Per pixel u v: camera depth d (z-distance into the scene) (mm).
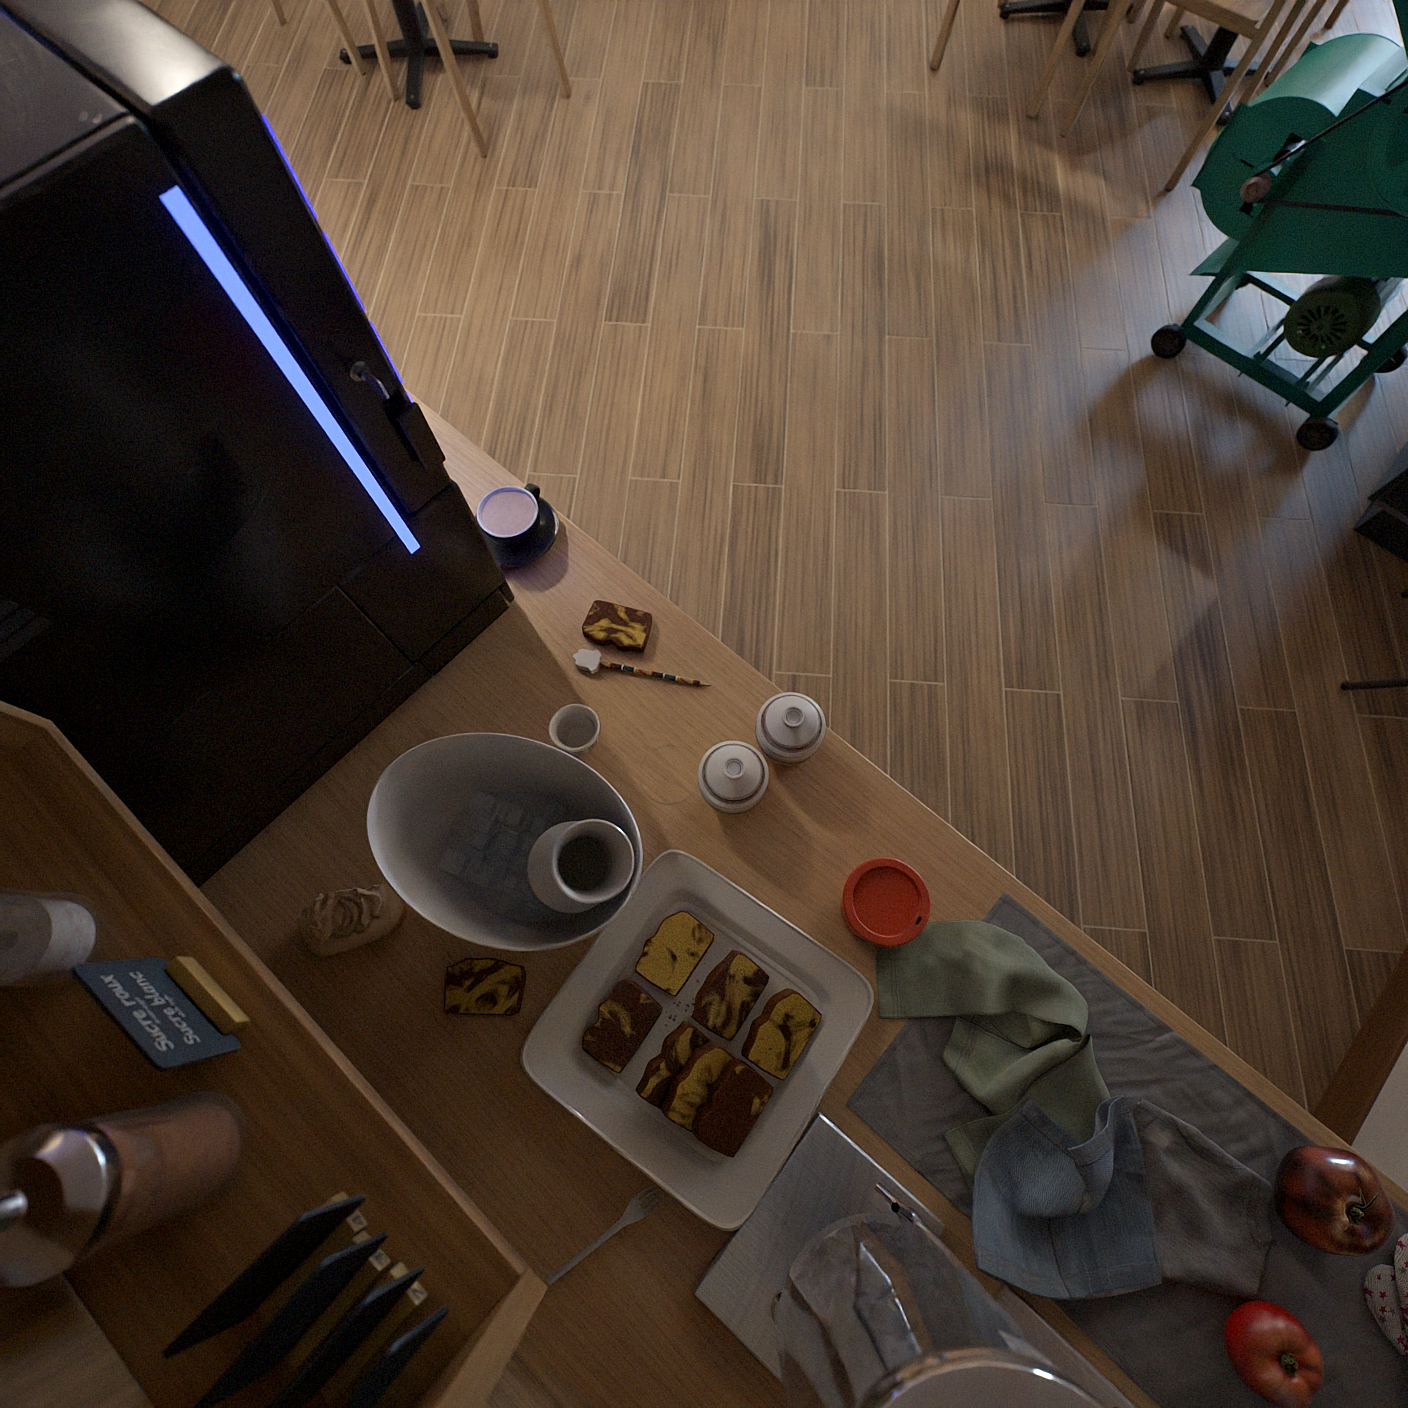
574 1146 846
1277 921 1811
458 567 912
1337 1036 1725
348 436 669
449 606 950
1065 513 2203
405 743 1008
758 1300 782
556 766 829
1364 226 1861
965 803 1912
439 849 861
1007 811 1905
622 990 879
